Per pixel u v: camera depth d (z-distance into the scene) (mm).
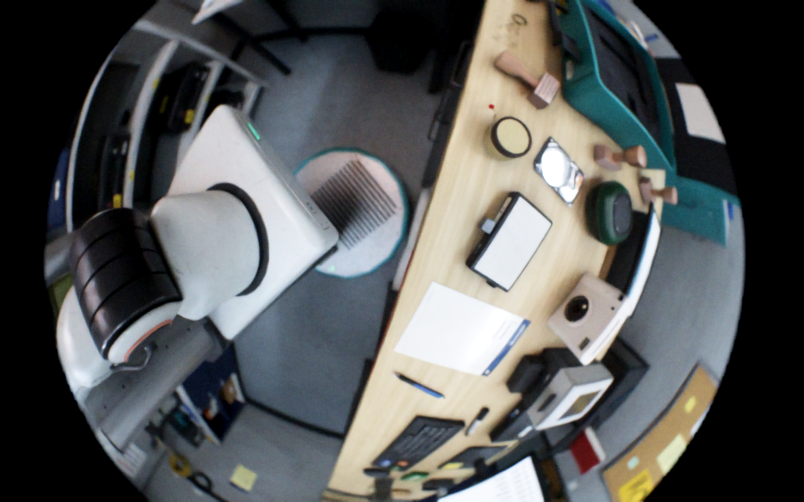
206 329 283
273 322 1472
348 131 1087
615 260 287
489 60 221
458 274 320
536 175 270
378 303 1367
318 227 258
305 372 1604
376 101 1029
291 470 1240
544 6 143
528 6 155
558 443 728
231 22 322
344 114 1057
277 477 1091
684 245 476
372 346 1468
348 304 1381
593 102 174
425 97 1009
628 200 208
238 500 600
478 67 228
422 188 1160
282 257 251
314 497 1020
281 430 1667
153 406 110
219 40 600
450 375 378
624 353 859
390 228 968
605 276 306
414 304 337
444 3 490
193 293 152
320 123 1075
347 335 1453
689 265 415
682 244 497
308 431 1796
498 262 283
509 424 388
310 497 1005
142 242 94
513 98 238
